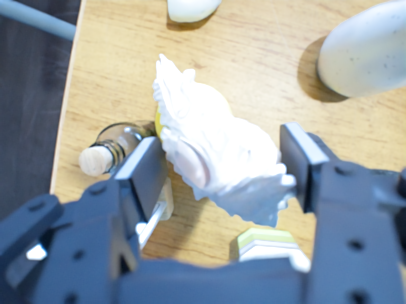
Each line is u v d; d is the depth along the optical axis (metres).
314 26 0.187
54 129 0.994
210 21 0.193
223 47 0.195
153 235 0.227
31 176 1.038
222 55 0.196
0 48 0.954
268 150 0.085
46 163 1.022
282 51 0.192
